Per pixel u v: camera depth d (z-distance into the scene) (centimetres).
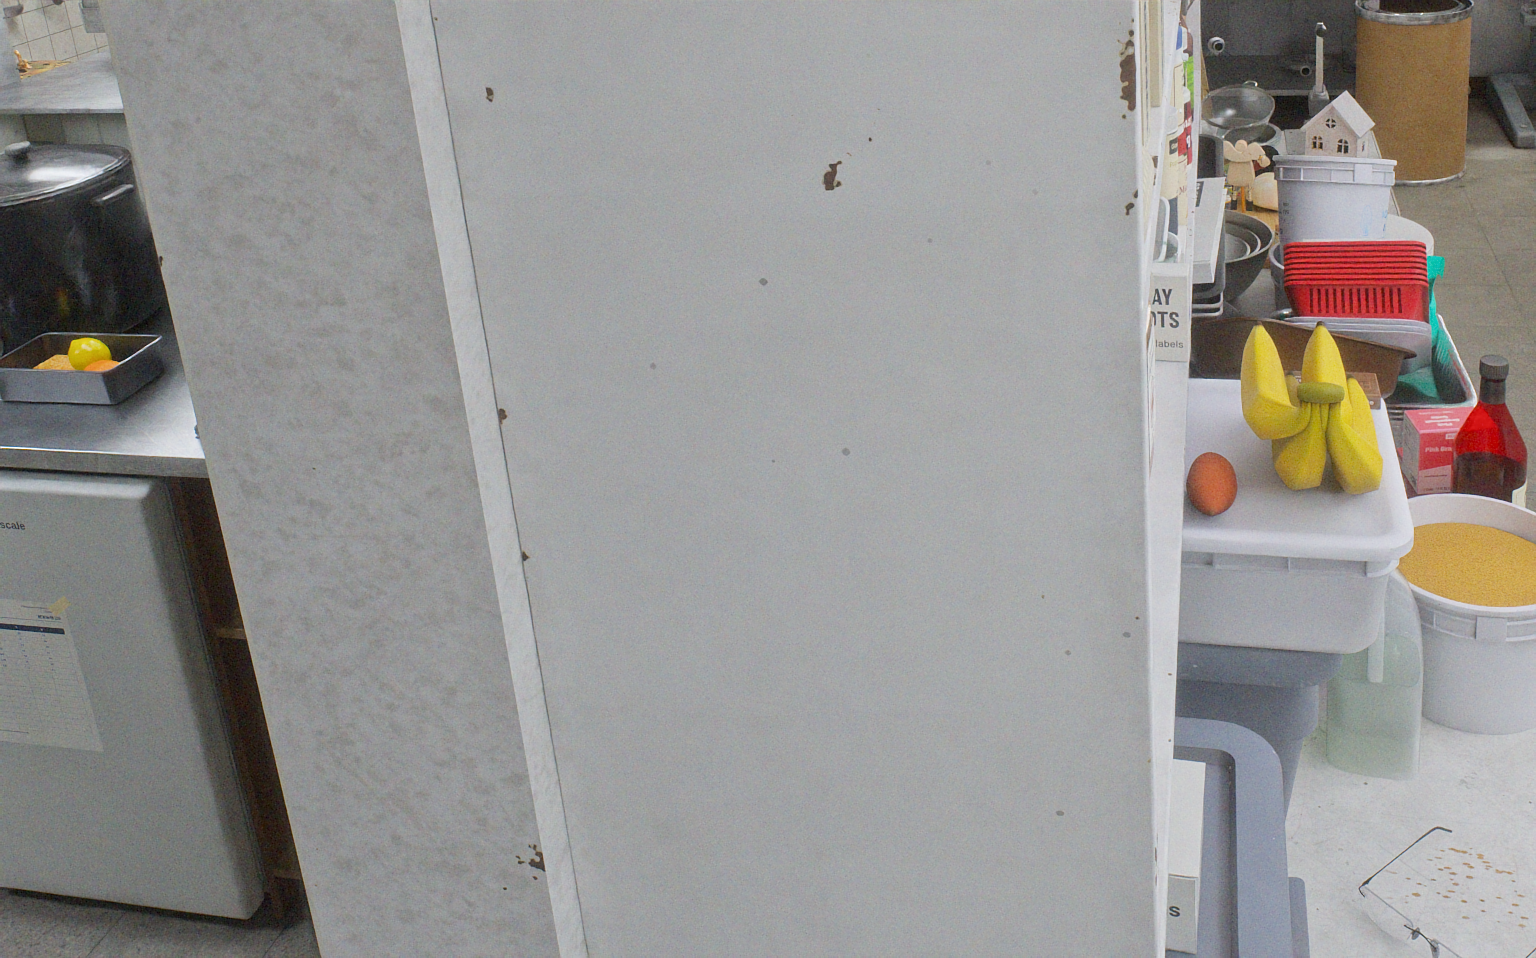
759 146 61.5
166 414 226.2
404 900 76.0
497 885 74.3
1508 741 153.9
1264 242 269.4
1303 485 120.0
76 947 239.1
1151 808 67.3
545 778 73.3
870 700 68.9
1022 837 69.3
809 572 67.4
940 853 70.7
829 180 61.3
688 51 60.9
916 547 65.8
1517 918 132.4
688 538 68.3
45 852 241.9
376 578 69.9
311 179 63.9
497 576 68.6
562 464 68.6
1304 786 149.8
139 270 259.3
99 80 289.2
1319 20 641.0
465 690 70.8
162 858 236.2
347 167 63.3
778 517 66.9
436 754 72.5
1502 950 129.2
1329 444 116.2
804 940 74.2
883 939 73.1
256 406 68.3
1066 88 57.9
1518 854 139.4
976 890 70.9
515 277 66.1
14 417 229.0
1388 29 525.9
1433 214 508.6
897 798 70.3
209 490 224.3
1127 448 62.0
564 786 74.6
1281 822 104.8
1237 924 96.7
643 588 69.8
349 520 69.2
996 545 64.9
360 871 76.1
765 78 60.5
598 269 65.0
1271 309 261.1
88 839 238.7
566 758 74.0
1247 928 96.2
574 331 66.3
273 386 67.8
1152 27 85.2
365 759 73.6
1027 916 70.7
